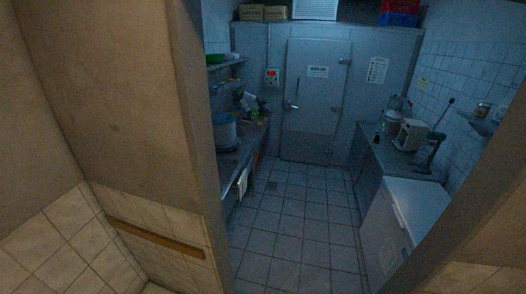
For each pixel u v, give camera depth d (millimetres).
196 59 550
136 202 927
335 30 2318
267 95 3002
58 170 840
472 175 525
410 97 2329
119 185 900
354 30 2256
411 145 1944
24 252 690
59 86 680
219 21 2322
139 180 821
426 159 1856
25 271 689
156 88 557
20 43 608
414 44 2126
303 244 1973
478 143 1237
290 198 2595
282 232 2115
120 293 1272
